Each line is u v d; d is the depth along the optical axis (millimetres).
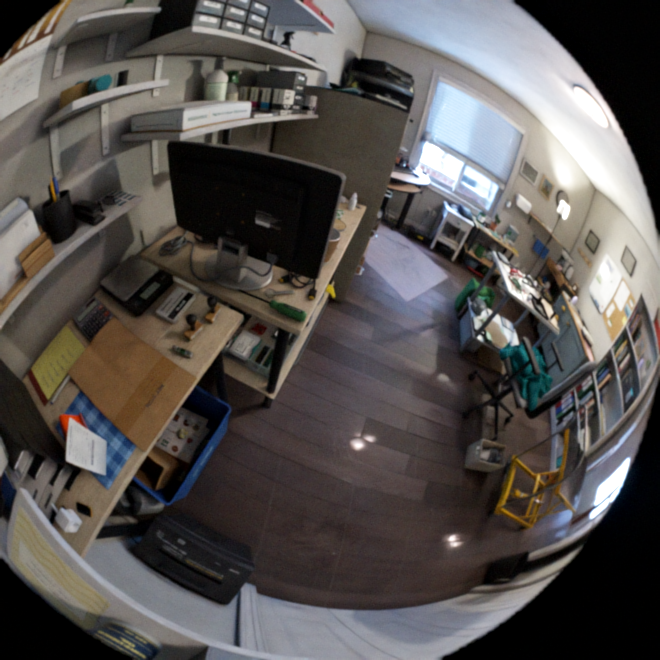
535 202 1711
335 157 1172
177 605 207
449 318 1907
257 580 608
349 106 943
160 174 701
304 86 803
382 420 1268
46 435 285
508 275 1261
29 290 298
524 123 1155
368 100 880
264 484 979
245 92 711
